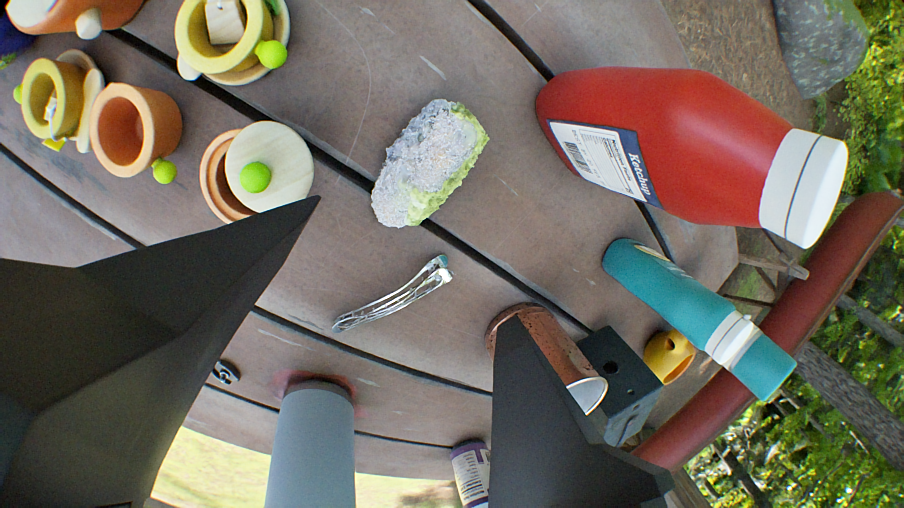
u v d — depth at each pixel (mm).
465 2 140
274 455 186
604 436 278
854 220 860
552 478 71
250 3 87
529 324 251
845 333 3078
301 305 220
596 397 226
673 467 1279
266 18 98
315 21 126
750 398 1087
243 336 219
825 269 961
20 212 88
